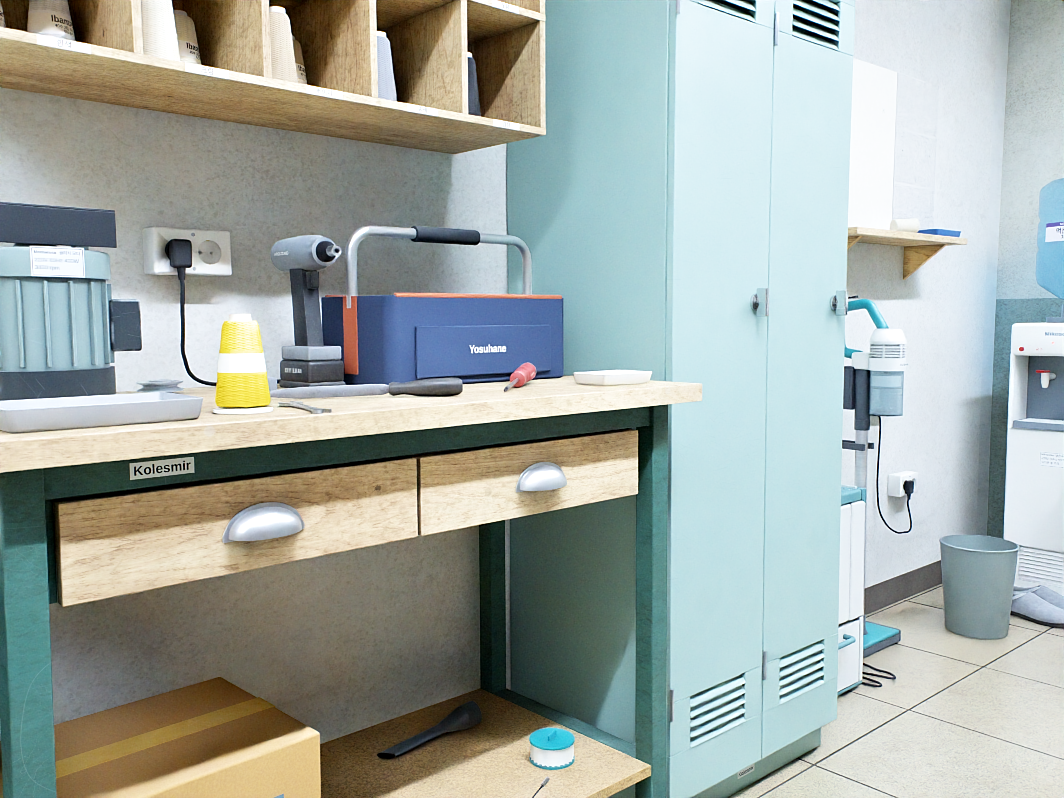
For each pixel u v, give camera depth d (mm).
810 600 2082
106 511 1011
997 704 2458
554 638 1993
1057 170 3536
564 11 1856
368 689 1861
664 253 1710
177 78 1311
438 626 1968
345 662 1821
